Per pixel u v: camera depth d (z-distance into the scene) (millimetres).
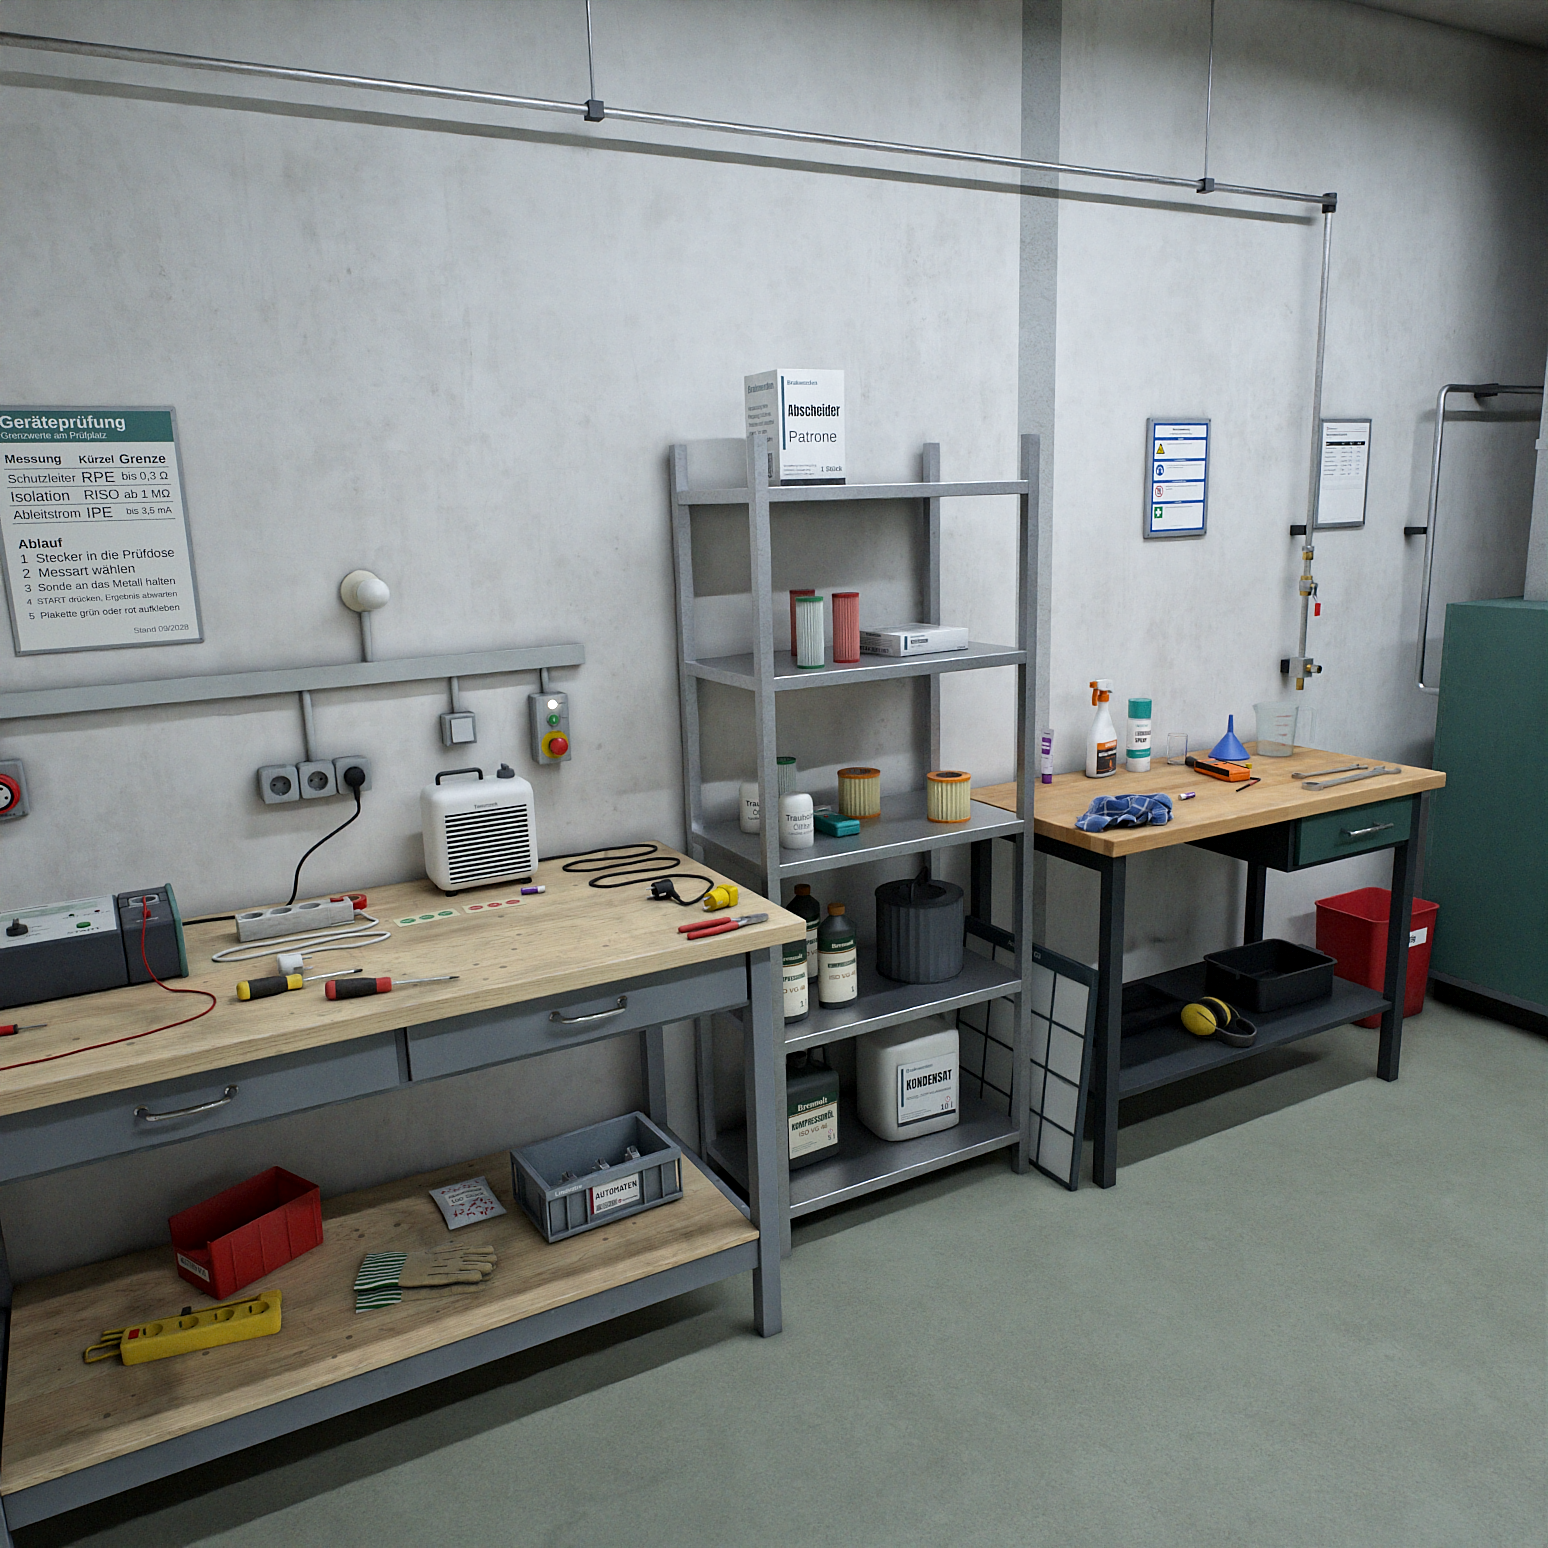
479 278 2555
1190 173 3396
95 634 2332
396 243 2468
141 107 2227
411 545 2583
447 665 2635
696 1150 3179
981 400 3198
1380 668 4146
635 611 2845
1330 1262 2762
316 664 2534
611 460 2756
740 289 2831
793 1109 2944
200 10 2245
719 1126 3200
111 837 2409
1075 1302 2654
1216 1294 2665
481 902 2535
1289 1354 2475
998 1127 3151
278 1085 2002
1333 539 3926
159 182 2260
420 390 2538
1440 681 3899
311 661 2528
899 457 3110
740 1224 2542
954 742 3348
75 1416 2057
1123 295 3359
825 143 2779
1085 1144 3292
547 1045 2217
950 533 3224
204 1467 2271
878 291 3001
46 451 2245
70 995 2108
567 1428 2338
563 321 2652
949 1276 2756
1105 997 2982
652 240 2714
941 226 3053
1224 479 3656
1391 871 4366
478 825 2563
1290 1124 3361
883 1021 2862
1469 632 3797
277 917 2360
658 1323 2629
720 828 2970
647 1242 2490
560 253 2625
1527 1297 2624
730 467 2896
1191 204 3417
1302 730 4012
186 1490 2218
